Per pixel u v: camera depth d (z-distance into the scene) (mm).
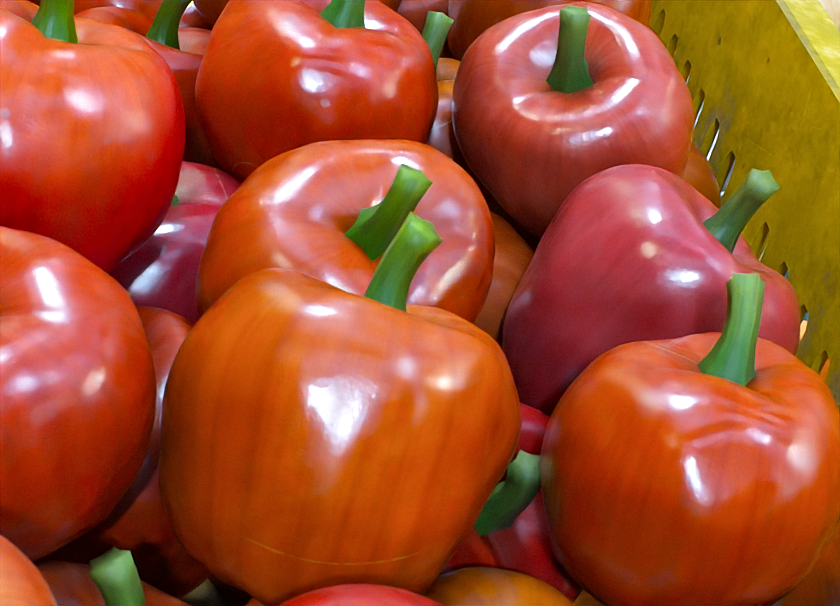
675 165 368
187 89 396
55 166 293
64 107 293
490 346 266
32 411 232
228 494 253
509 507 299
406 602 215
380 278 268
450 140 409
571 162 361
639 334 319
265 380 247
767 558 267
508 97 369
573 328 323
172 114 311
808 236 398
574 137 360
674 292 316
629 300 318
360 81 356
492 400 260
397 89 361
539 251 343
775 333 323
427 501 254
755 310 283
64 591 255
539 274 332
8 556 198
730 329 283
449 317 279
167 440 263
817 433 271
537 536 308
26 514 236
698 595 268
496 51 374
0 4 312
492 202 424
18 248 251
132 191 304
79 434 238
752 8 455
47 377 234
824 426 273
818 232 393
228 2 385
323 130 356
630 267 318
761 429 265
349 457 246
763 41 444
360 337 249
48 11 309
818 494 269
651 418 266
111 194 301
